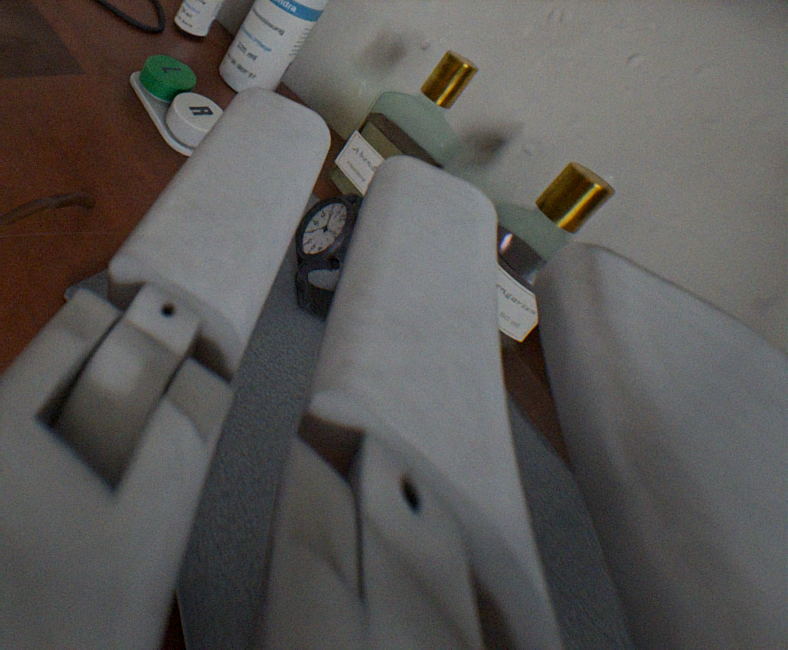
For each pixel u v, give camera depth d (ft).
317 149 0.198
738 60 0.812
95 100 0.860
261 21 1.075
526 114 0.963
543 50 0.952
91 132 0.786
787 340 0.804
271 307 0.647
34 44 0.921
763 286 0.807
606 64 0.894
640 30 0.870
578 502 0.671
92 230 0.632
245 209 0.165
